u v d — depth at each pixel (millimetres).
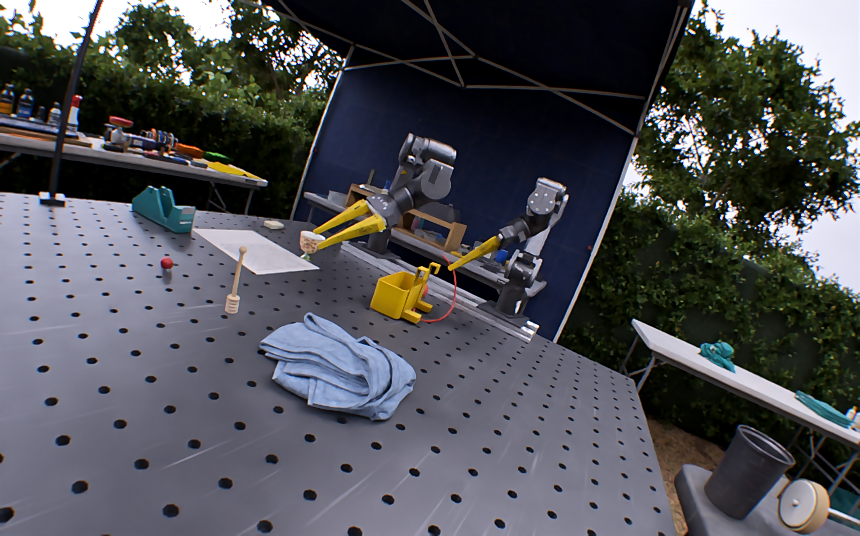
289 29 11029
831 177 6606
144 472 183
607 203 2325
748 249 2131
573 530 292
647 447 514
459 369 599
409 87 2940
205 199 2876
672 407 2380
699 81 7468
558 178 2461
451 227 1969
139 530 143
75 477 144
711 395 2246
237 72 15003
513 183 2601
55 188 490
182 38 28452
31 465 128
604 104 2290
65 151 991
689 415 2317
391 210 611
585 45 1974
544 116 2480
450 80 2753
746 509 334
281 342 420
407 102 2953
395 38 2825
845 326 1681
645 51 1671
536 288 1910
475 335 805
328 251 1046
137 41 24346
